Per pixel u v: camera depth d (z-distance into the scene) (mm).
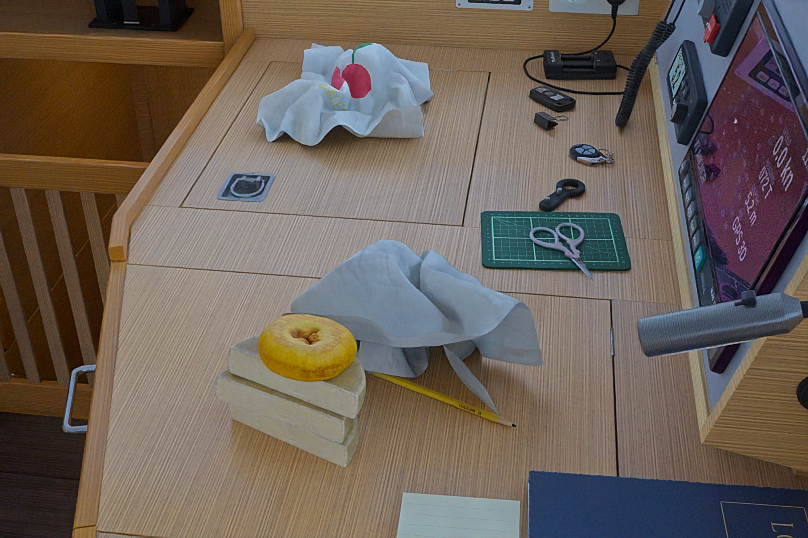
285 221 1350
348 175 1452
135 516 930
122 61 1942
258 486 959
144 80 2987
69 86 2609
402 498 933
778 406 893
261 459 988
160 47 1915
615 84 1701
